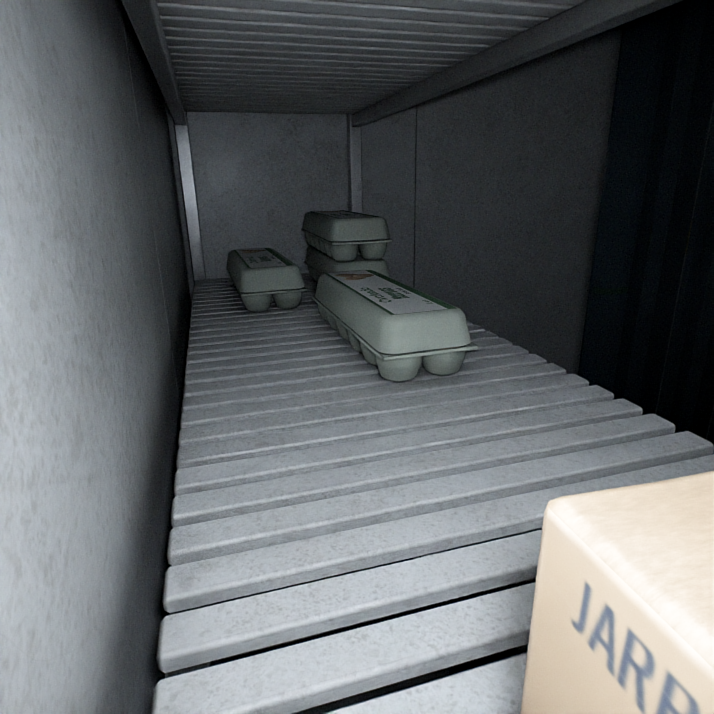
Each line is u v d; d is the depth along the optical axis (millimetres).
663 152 1436
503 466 356
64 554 174
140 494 322
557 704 106
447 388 500
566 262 1476
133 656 255
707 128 1453
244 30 493
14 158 169
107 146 345
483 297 1434
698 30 1472
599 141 1387
